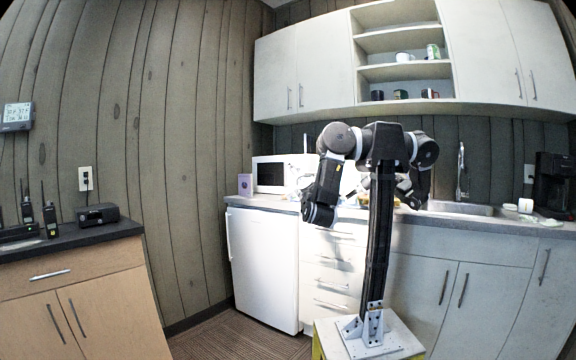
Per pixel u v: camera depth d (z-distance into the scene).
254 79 1.674
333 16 1.217
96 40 0.762
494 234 0.711
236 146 1.713
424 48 1.162
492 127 1.038
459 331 0.809
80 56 0.720
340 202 1.234
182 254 1.407
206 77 1.412
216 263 1.642
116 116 0.980
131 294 0.761
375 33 1.105
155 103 1.156
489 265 0.728
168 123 1.248
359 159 0.681
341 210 1.082
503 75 0.728
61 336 0.464
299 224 1.281
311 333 1.416
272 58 1.548
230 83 1.587
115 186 1.030
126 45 0.917
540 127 0.817
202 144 1.470
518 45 0.613
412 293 0.951
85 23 0.668
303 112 1.472
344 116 1.561
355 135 0.648
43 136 0.664
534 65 0.587
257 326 1.531
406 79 1.272
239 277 1.593
